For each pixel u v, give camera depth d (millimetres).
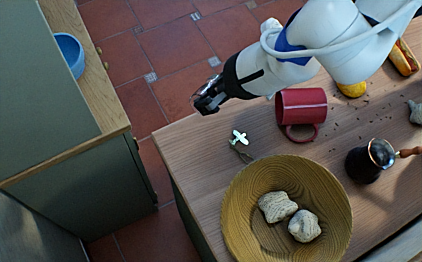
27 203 919
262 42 445
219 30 1953
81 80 884
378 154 775
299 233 682
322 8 351
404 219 755
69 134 759
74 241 1312
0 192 816
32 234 904
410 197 777
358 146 827
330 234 697
